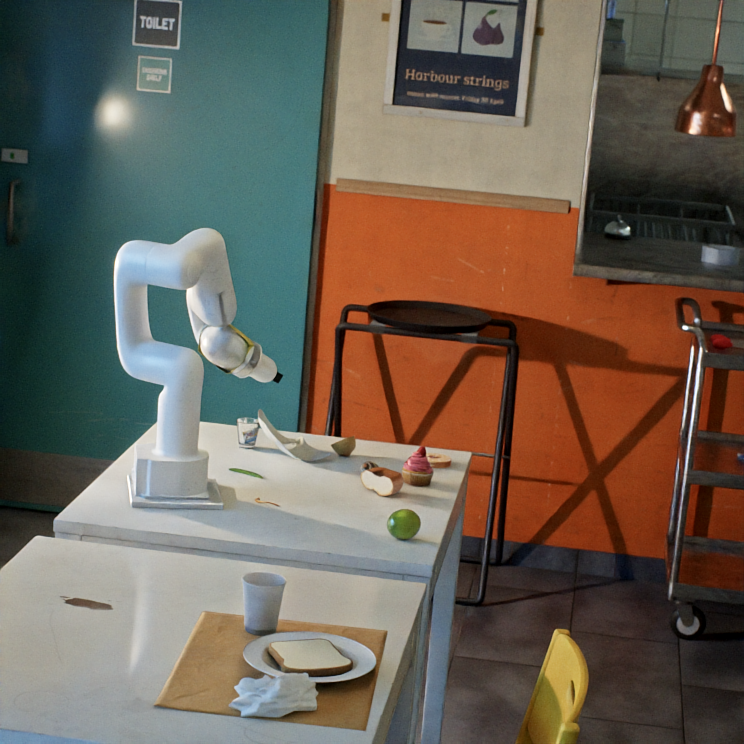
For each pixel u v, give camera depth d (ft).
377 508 11.857
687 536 18.184
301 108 17.767
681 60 30.100
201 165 18.029
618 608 17.647
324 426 18.634
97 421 18.773
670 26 30.004
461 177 17.878
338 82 17.838
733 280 17.095
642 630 17.110
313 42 17.609
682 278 17.144
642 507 18.361
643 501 18.346
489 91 17.625
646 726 14.945
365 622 9.840
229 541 10.996
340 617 9.883
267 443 13.171
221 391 18.517
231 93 17.829
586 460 18.334
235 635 9.505
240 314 18.311
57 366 18.701
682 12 29.928
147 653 9.176
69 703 8.512
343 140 17.958
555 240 17.887
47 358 18.697
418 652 10.609
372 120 17.875
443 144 17.831
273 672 8.918
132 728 8.301
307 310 18.281
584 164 17.824
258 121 17.853
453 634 16.628
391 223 18.075
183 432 11.556
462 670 15.808
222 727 8.390
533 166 17.758
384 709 8.762
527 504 18.520
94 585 10.061
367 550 11.017
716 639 17.031
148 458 11.527
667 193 22.266
